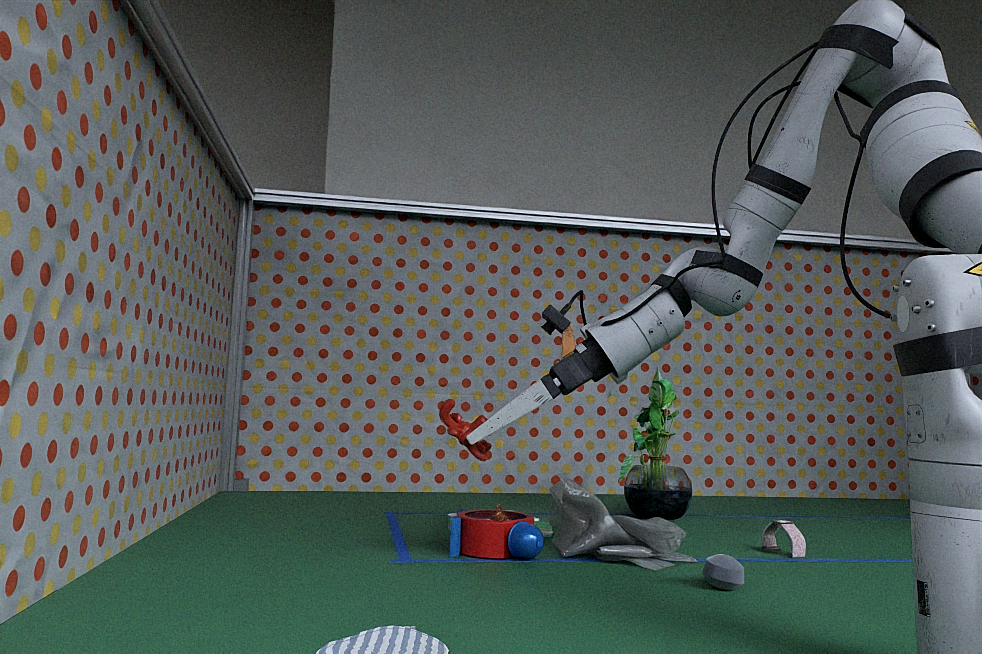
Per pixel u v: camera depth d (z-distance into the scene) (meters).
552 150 1.910
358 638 0.584
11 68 0.616
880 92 0.836
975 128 0.670
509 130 1.897
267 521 1.220
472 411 1.736
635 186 1.936
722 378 1.856
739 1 2.043
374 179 1.828
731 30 2.030
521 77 1.918
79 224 0.769
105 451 0.881
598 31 1.967
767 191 0.861
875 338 1.943
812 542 1.189
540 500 1.607
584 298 1.815
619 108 1.952
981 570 0.508
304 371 1.679
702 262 0.897
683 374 1.839
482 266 1.779
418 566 0.912
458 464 1.717
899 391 1.938
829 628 0.707
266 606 0.717
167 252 1.100
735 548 1.109
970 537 0.513
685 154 1.968
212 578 0.823
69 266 0.749
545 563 0.953
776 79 2.035
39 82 0.666
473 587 0.814
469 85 1.893
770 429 1.863
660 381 1.410
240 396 1.639
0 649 0.583
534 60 1.929
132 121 0.918
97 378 0.842
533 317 1.787
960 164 0.624
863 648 0.650
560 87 1.932
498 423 0.864
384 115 1.849
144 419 1.029
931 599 0.533
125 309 0.925
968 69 2.135
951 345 0.524
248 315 1.671
